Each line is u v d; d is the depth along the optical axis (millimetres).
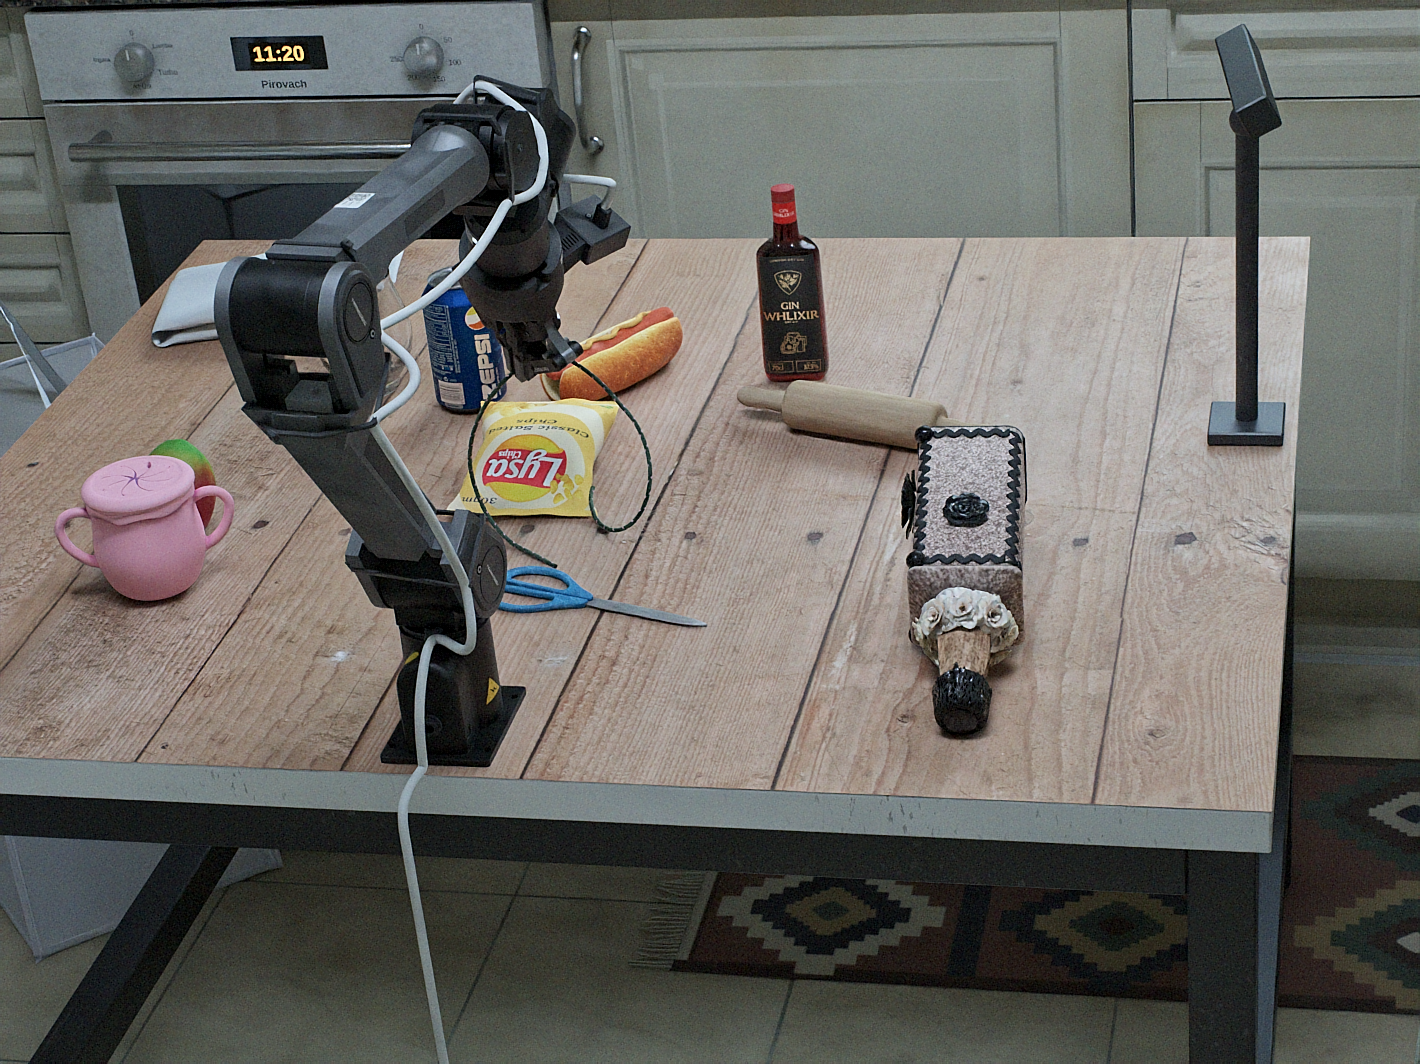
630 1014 2857
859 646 2042
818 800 1882
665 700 2000
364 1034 2869
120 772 2001
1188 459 2252
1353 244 2998
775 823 1899
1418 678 3277
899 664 2014
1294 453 2244
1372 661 3311
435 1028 1990
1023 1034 2771
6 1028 2934
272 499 2342
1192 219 3022
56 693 2090
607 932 2985
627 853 1951
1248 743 1882
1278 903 2553
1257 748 1876
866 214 3102
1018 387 2398
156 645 2140
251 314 1700
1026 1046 2754
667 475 2313
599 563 2190
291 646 2119
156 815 2026
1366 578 3189
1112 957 2860
